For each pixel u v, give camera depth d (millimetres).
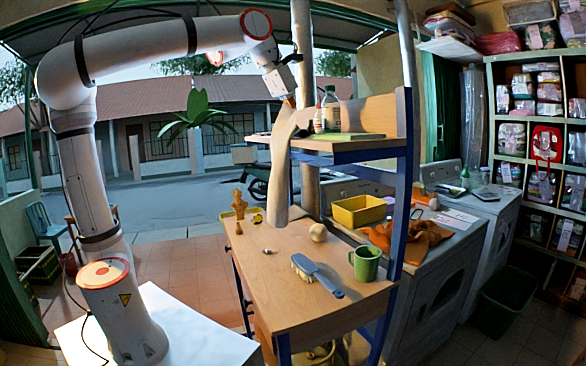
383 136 497
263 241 874
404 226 533
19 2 495
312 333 480
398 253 542
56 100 261
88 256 370
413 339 809
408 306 710
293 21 1041
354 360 1010
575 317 601
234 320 1533
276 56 591
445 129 1875
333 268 666
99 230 388
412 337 798
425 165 1573
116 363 284
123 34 283
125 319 300
